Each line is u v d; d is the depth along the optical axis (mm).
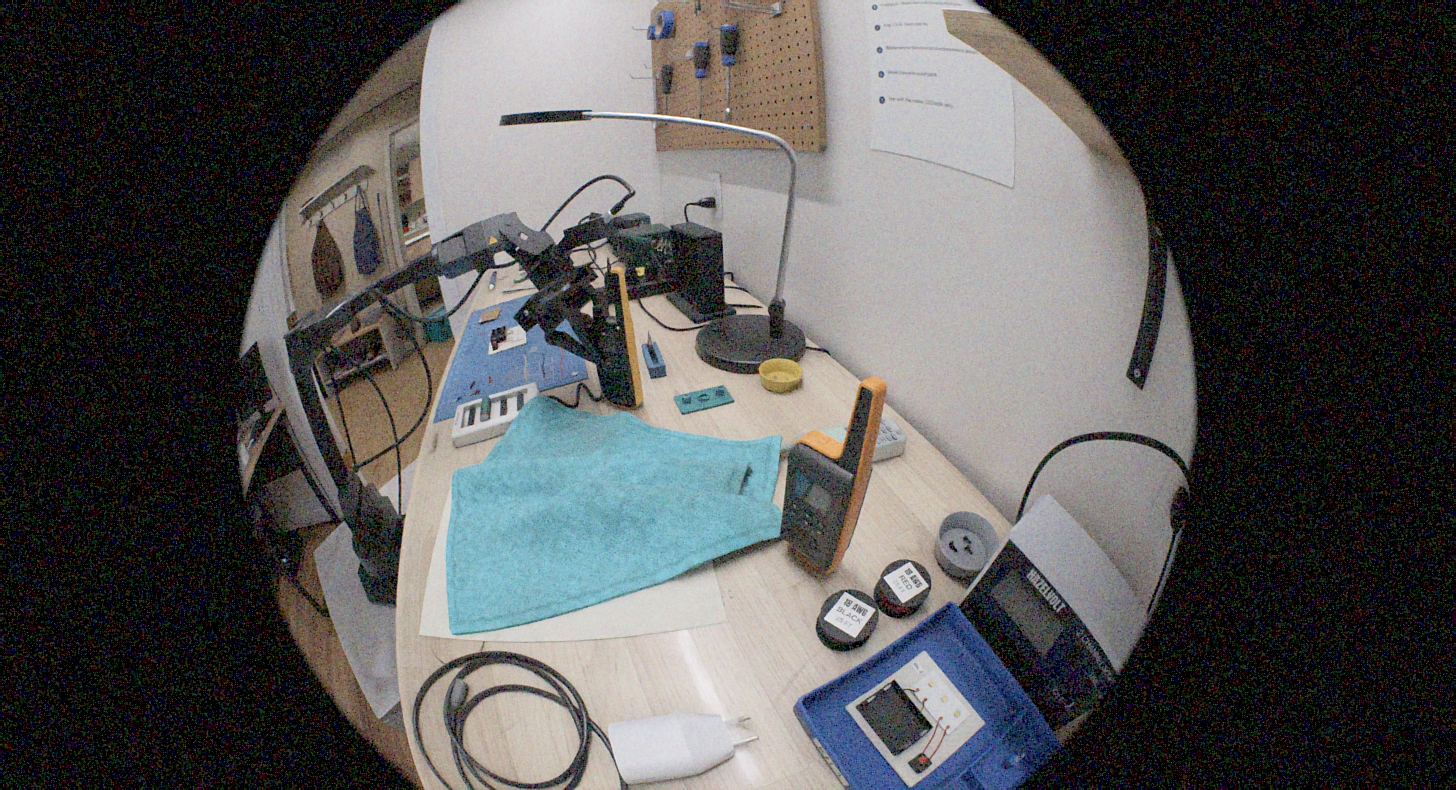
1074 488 271
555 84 929
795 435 488
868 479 278
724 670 269
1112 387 214
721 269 709
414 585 308
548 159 1089
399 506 506
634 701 246
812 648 279
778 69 473
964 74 229
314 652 661
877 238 475
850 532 302
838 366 609
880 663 256
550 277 454
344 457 1363
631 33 894
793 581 333
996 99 214
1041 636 180
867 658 265
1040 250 257
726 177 824
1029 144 211
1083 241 204
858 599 289
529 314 417
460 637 271
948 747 175
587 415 527
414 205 4610
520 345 717
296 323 286
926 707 211
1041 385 300
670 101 930
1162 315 134
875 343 546
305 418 1042
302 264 1812
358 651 344
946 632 266
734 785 187
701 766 185
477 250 407
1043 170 212
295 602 815
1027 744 142
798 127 500
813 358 629
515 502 397
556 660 270
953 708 203
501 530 363
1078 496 266
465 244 400
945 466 428
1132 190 116
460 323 1251
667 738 198
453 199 1016
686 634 296
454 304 1205
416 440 1870
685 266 751
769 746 213
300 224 1569
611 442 467
